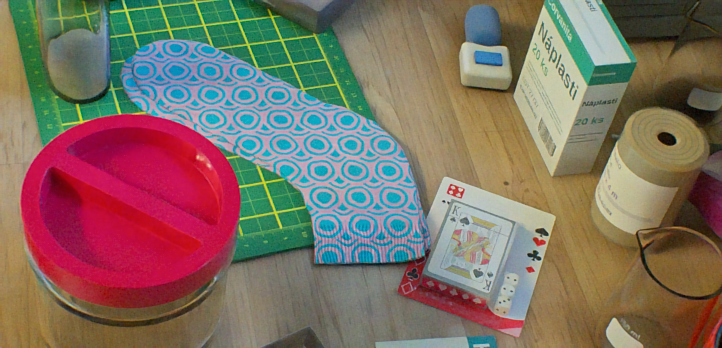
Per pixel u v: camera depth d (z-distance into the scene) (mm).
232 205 596
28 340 653
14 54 798
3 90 774
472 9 869
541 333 711
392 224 739
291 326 686
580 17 751
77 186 595
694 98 831
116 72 796
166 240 592
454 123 819
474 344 696
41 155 595
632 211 741
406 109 821
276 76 817
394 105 822
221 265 590
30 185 582
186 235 582
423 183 777
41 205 586
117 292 558
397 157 778
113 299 563
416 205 753
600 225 768
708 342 609
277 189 749
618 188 739
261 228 726
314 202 741
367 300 707
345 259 719
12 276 679
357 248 725
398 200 753
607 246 765
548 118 794
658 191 723
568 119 765
